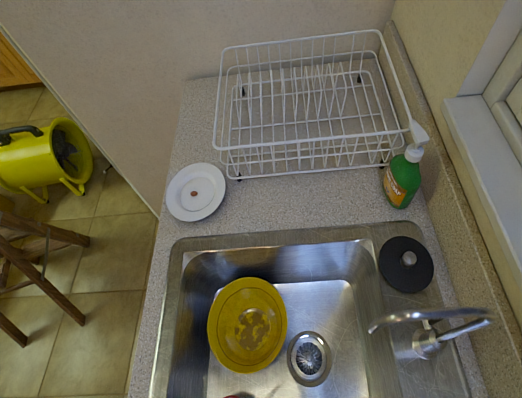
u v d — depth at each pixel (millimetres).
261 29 786
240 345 685
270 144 560
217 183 664
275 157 703
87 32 778
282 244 588
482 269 433
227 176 690
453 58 503
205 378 649
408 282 517
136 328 1452
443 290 517
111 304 1523
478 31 436
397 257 540
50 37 786
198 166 693
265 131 747
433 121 576
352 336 673
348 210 614
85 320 1496
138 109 992
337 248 603
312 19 769
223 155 723
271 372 657
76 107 977
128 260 1637
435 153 549
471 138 455
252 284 688
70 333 1472
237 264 655
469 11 454
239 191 666
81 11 735
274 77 846
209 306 721
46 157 1620
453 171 517
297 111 770
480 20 430
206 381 650
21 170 1638
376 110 743
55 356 1425
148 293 571
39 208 1884
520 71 425
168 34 789
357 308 689
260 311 718
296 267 678
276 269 685
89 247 1704
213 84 860
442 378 451
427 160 583
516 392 380
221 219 635
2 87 2529
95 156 2059
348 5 743
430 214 584
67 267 1655
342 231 588
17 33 774
